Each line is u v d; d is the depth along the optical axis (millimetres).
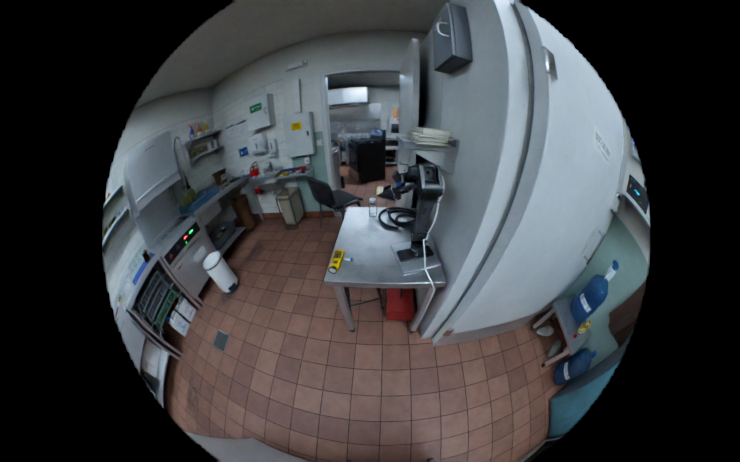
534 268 516
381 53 1165
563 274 569
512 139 309
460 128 554
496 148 358
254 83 1238
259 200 2417
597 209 289
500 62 194
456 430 502
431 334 1090
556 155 241
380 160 3583
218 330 1001
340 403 746
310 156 2012
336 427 586
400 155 1733
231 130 1615
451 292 723
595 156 170
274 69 1170
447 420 590
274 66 1139
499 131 325
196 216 1154
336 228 2347
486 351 974
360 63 1259
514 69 175
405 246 904
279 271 1697
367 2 388
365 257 859
